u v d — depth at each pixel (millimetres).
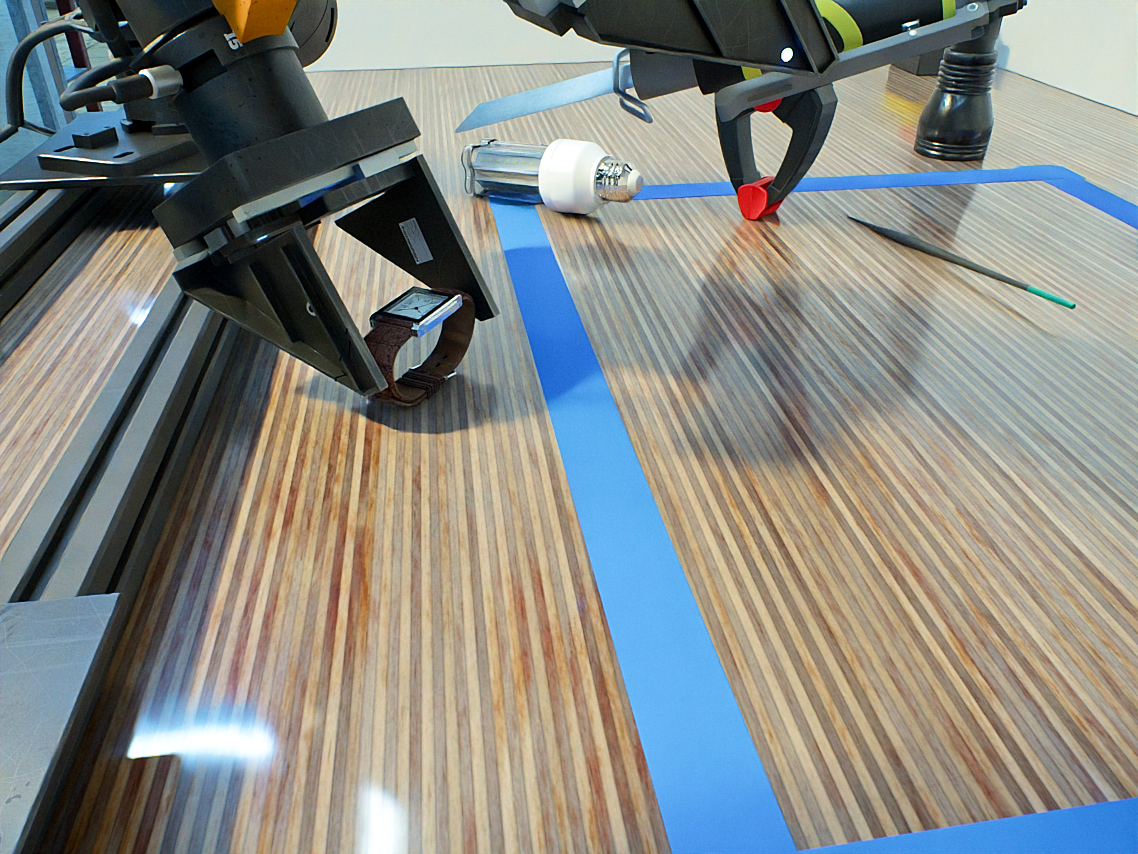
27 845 182
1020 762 237
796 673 263
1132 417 382
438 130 799
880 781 232
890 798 228
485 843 218
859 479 345
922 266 525
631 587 295
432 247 419
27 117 2871
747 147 591
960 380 410
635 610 286
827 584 295
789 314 471
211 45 353
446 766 237
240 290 389
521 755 240
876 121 814
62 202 557
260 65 363
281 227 377
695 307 479
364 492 341
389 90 941
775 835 219
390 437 373
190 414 367
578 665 266
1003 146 741
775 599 290
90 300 493
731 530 320
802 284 504
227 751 242
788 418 383
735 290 497
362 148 379
